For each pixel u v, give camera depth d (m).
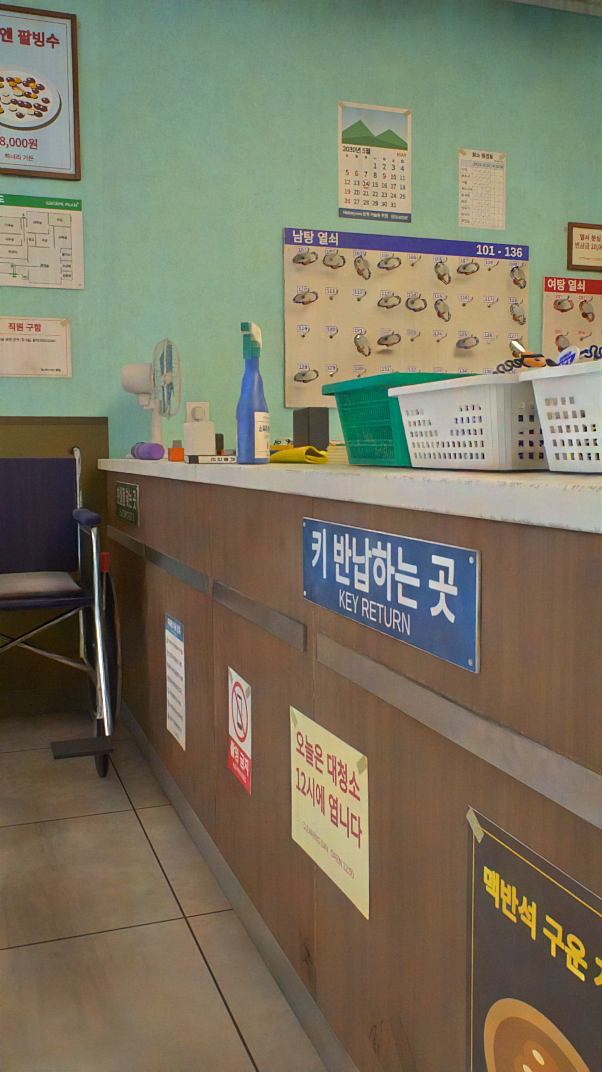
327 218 3.512
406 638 1.061
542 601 0.814
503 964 0.894
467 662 0.932
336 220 3.524
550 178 3.811
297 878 1.475
